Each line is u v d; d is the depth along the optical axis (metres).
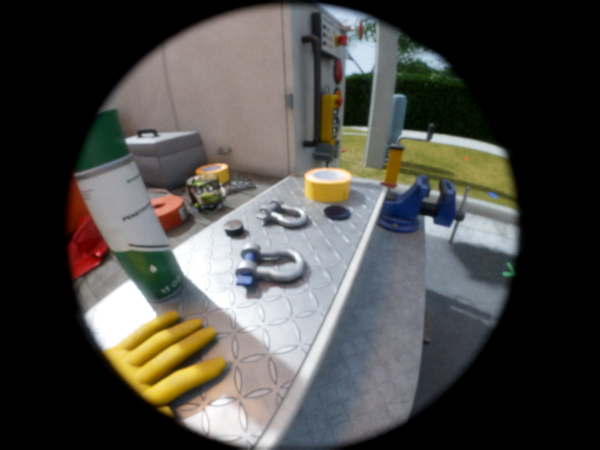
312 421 0.296
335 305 0.253
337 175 0.539
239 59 0.610
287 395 0.171
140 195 0.202
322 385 0.347
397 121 3.016
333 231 0.388
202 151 0.786
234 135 0.788
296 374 0.186
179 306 0.254
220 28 0.572
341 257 0.325
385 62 2.417
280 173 0.774
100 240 0.425
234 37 0.573
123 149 0.177
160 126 0.995
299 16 0.500
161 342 0.185
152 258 0.227
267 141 0.729
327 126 0.782
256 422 0.149
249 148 0.786
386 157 3.392
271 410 0.158
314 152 0.842
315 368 0.193
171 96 0.845
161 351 0.184
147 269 0.227
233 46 0.593
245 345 0.211
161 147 0.639
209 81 0.710
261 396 0.168
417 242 0.693
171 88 0.819
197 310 0.249
